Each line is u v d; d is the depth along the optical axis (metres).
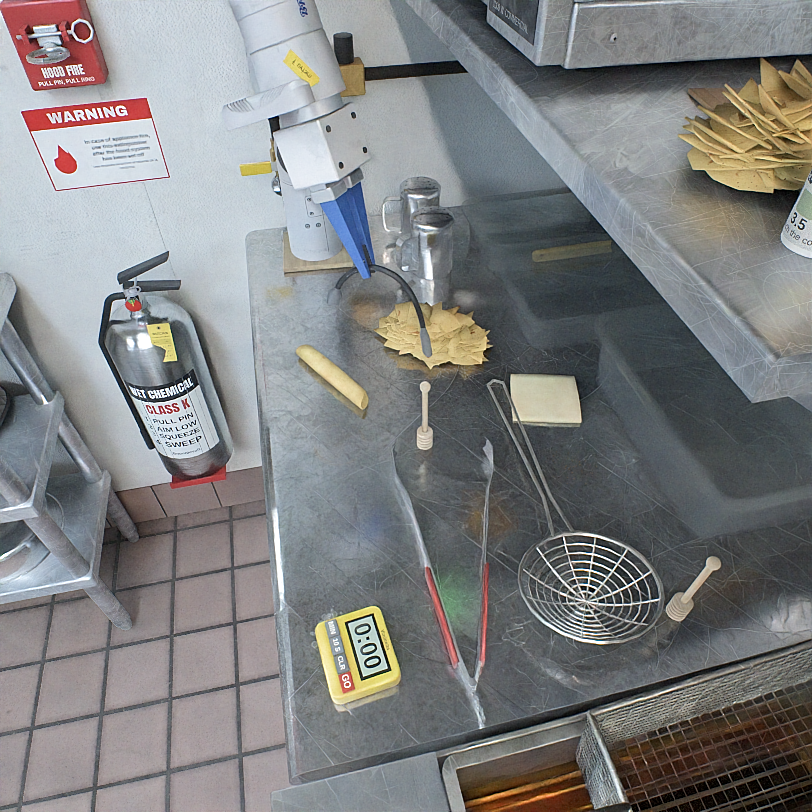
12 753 1.338
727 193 0.378
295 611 0.623
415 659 0.589
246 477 1.727
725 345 0.305
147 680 1.453
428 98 1.086
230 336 1.366
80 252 1.144
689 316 0.330
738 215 0.360
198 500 1.752
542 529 0.689
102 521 1.438
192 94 0.993
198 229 1.166
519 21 0.504
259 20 0.490
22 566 1.309
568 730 0.545
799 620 0.612
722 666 0.590
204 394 1.285
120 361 1.149
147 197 1.097
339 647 0.574
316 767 0.524
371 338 0.918
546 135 0.464
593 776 0.491
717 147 0.367
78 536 1.385
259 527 1.749
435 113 1.109
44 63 0.812
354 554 0.668
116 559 1.679
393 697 0.564
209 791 1.291
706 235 0.344
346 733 0.543
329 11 0.952
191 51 0.948
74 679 1.452
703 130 0.384
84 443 1.498
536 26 0.477
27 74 0.876
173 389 1.209
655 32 0.492
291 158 0.557
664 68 0.540
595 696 0.564
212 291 1.272
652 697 0.449
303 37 0.501
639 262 0.369
